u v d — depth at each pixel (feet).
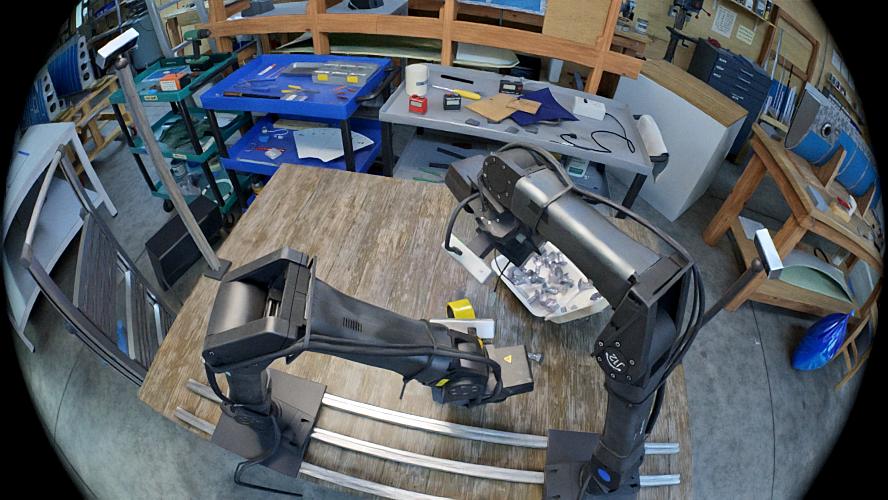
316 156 4.776
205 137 5.286
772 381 4.425
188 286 5.189
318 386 2.054
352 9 6.388
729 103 5.910
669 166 6.501
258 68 4.908
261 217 3.088
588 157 3.436
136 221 6.072
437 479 1.811
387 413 2.003
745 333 5.127
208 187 6.020
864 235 3.118
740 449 3.713
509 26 9.643
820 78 6.480
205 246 2.434
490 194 1.532
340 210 3.198
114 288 2.593
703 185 6.924
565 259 2.815
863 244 3.036
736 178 8.606
